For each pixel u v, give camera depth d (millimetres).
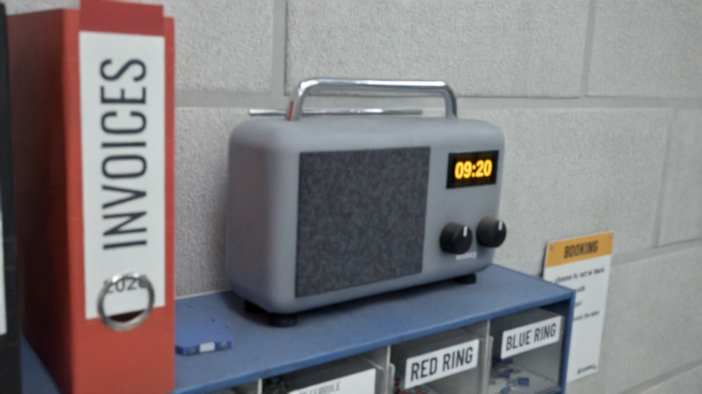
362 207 536
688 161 1074
